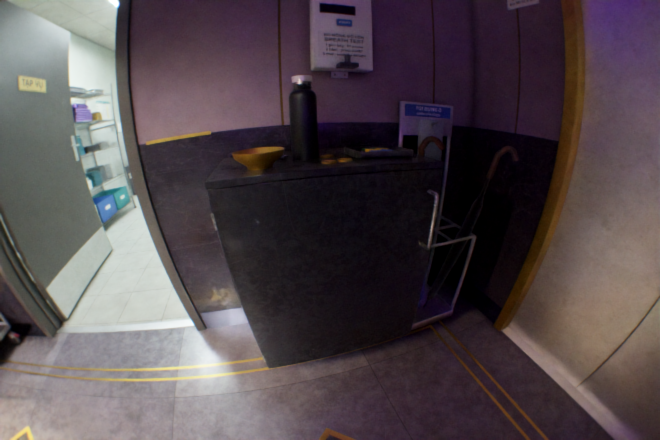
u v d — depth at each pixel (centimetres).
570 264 70.3
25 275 69.2
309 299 69.6
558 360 71.8
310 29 65.4
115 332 93.7
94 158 232.0
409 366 88.7
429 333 104.7
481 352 90.4
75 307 103.3
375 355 95.3
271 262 60.5
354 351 97.8
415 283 81.0
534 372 74.5
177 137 69.6
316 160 64.0
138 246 181.8
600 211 57.3
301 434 62.1
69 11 94.2
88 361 72.3
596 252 59.8
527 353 84.3
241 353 94.8
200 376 80.6
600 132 51.6
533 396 64.3
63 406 45.9
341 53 68.4
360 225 63.7
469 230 91.2
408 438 59.3
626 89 38.0
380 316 83.3
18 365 50.4
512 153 74.3
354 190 58.8
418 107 85.9
